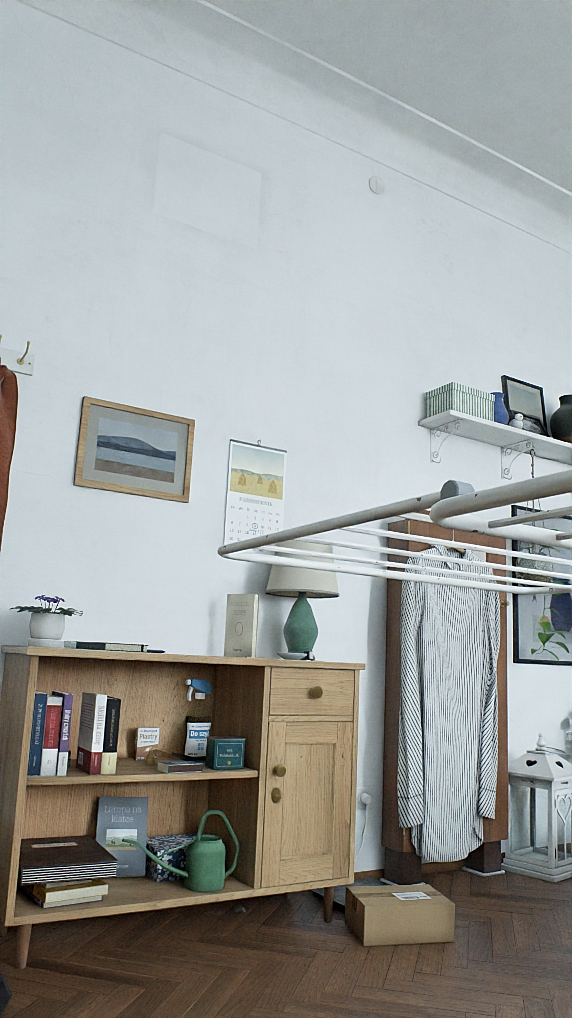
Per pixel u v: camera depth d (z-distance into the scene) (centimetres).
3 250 240.8
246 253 290.3
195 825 242.4
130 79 275.1
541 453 354.5
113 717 204.3
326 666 235.8
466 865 296.4
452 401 310.5
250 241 292.1
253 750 225.0
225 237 286.3
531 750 306.5
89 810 225.9
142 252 266.9
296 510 284.2
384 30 284.0
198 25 283.1
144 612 247.2
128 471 250.2
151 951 198.7
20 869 186.1
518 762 303.9
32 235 246.6
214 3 275.1
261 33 286.8
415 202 343.9
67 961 188.7
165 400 262.9
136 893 203.9
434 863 291.6
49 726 195.2
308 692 232.4
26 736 187.9
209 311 277.6
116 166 266.7
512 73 301.6
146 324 263.5
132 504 250.8
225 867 229.5
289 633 255.5
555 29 278.7
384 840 277.5
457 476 330.7
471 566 299.4
